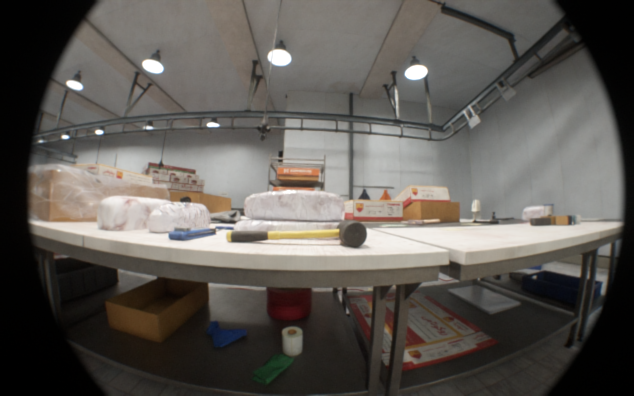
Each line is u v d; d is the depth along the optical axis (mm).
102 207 400
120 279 1362
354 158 5017
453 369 675
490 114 4524
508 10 2024
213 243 403
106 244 310
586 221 874
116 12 1931
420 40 3117
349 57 3766
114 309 741
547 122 2956
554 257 407
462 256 366
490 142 4601
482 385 710
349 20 2845
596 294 836
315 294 1622
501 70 3424
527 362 756
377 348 636
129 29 2371
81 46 2247
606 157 1830
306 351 879
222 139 7796
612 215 1727
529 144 3448
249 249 369
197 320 1041
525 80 3326
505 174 4151
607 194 1831
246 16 2649
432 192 1654
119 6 1851
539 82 2986
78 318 671
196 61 3640
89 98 4024
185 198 940
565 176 2648
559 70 2468
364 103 5172
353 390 627
